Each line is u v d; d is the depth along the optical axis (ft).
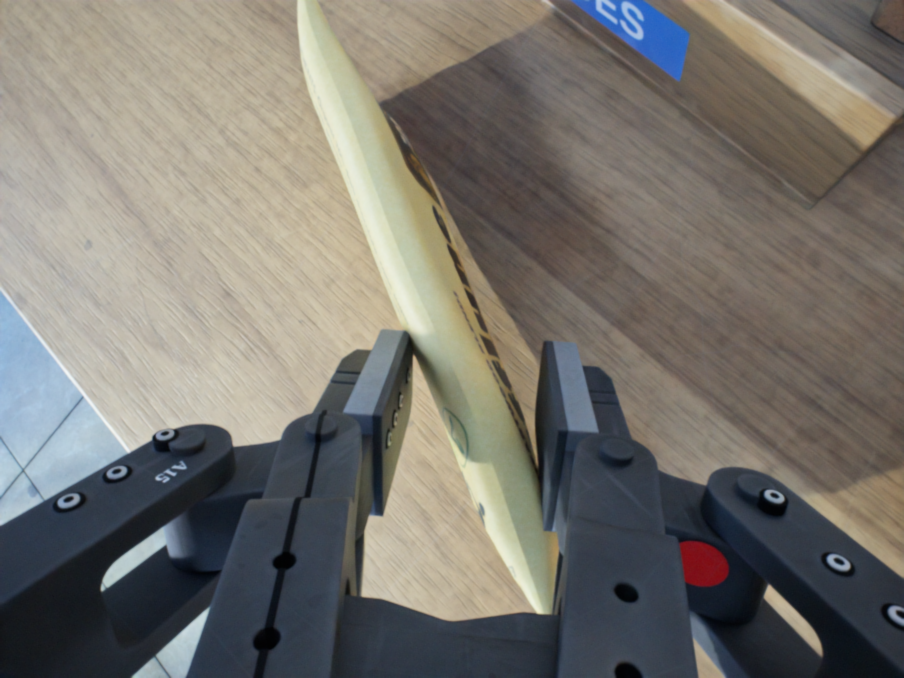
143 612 0.266
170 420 0.646
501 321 0.565
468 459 0.368
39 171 0.747
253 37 0.688
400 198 0.397
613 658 0.169
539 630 0.202
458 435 0.373
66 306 0.705
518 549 0.346
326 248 0.625
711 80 0.467
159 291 0.673
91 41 0.754
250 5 0.695
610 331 0.537
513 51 0.600
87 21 0.761
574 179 0.565
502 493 0.356
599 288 0.545
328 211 0.630
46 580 0.206
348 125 0.409
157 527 0.246
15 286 0.731
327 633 0.172
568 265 0.556
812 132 0.420
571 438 0.311
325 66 0.421
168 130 0.702
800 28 0.372
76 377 0.687
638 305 0.534
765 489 0.258
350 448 0.280
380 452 0.324
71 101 0.749
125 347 0.675
